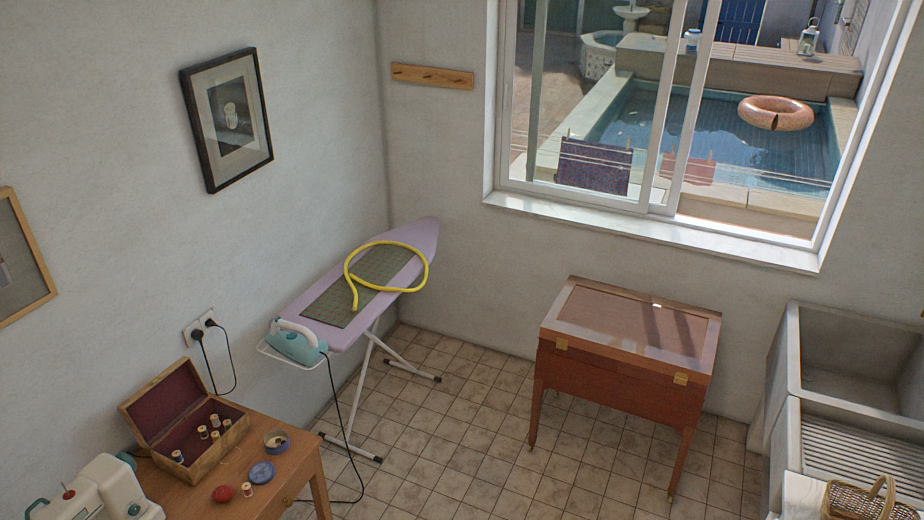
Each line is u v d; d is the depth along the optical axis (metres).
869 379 2.682
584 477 2.910
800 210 3.560
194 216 2.133
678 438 3.111
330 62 2.647
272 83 2.342
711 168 3.278
